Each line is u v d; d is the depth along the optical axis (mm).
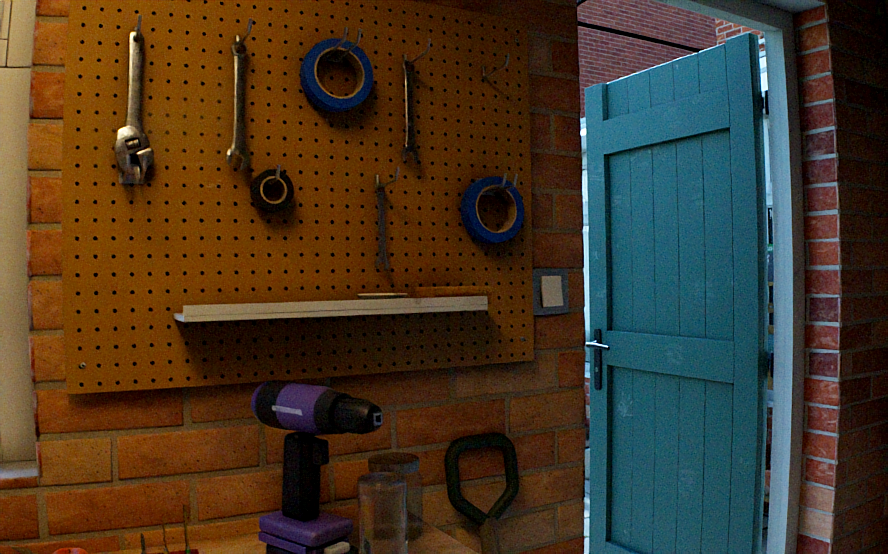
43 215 966
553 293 1375
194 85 1045
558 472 1406
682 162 2282
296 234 1126
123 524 1020
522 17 1358
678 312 2318
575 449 1425
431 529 1138
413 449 1259
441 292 1158
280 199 1086
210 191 1061
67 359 962
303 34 1126
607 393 2615
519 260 1327
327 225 1151
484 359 1293
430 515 1273
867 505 1966
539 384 1381
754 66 1996
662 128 2324
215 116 1062
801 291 1956
